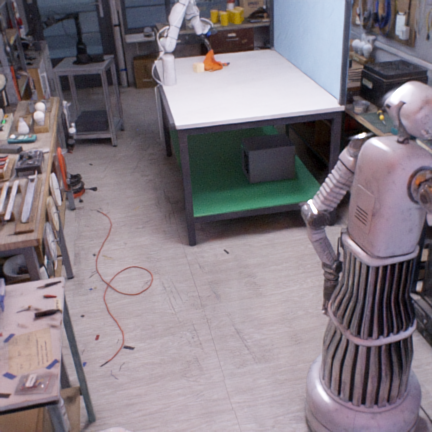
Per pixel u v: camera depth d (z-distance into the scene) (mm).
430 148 2777
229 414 2430
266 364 2682
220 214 3578
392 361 2014
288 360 2697
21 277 2864
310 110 3315
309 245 3593
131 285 3317
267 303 3093
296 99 3503
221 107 3448
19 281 2769
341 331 2025
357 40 4329
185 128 3240
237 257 3518
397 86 3384
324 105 3368
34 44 5078
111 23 6845
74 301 3211
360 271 1921
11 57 3768
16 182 2527
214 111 3387
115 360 2766
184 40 5407
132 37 6867
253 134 4756
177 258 3547
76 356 2234
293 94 3598
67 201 4353
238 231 3800
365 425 2074
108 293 3260
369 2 4058
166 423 2407
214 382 2599
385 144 1721
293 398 2488
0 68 3642
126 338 2905
